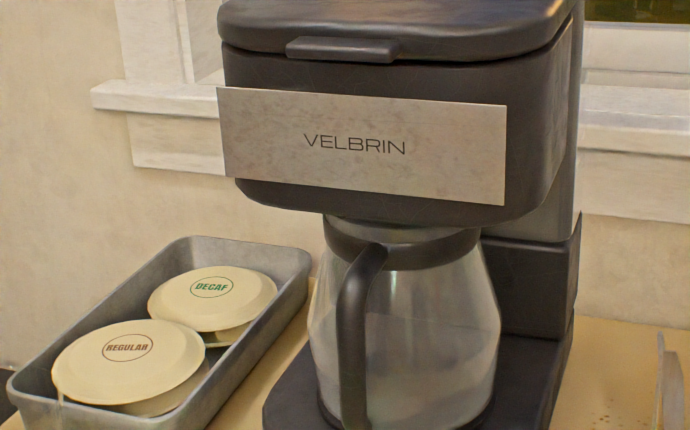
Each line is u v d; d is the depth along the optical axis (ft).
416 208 1.695
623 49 2.829
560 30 1.766
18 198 3.602
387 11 1.656
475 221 1.677
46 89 3.337
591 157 2.668
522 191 1.683
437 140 1.623
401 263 1.869
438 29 1.543
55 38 3.232
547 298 2.321
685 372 2.471
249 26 1.668
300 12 1.683
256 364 2.604
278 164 1.761
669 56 2.789
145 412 2.259
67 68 3.266
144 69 3.087
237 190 3.214
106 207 3.460
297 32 1.631
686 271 2.748
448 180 1.646
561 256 2.262
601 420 2.303
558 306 2.319
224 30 1.722
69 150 3.413
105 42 3.164
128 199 3.406
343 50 1.547
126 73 3.120
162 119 3.155
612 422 2.294
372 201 1.723
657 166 2.610
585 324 2.714
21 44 3.296
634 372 2.483
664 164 2.601
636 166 2.632
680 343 2.599
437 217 1.687
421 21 1.572
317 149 1.717
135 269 3.532
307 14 1.665
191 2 3.028
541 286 2.314
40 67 3.307
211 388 2.282
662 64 2.806
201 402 2.268
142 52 3.063
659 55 2.798
